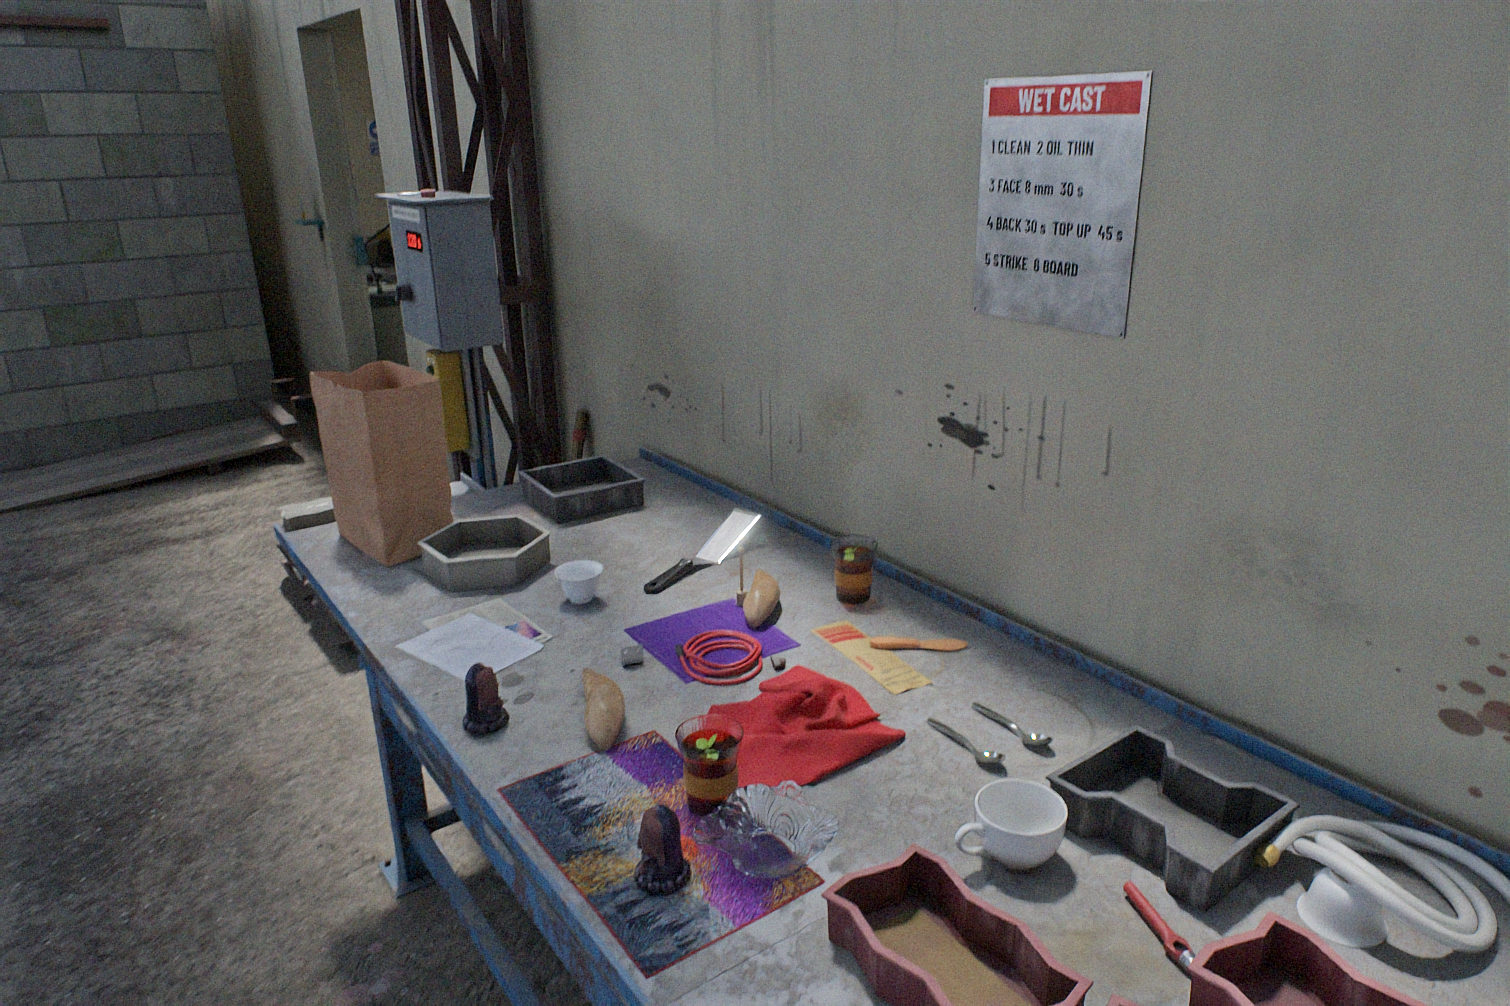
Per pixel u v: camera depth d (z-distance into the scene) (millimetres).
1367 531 1285
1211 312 1391
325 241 5112
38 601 3812
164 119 5253
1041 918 1133
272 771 2785
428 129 2945
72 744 2920
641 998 1004
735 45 2109
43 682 3251
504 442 3681
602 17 2510
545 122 2880
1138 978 1053
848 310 1999
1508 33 1061
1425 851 1228
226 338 5688
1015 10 1542
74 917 2278
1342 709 1361
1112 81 1435
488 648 1730
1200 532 1476
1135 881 1186
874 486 2049
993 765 1403
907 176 1795
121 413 5490
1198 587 1498
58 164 5048
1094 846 1244
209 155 5408
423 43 3494
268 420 5609
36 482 5006
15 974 2126
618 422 2910
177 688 3205
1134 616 1602
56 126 5004
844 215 1950
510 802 1339
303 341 6008
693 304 2453
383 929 2231
